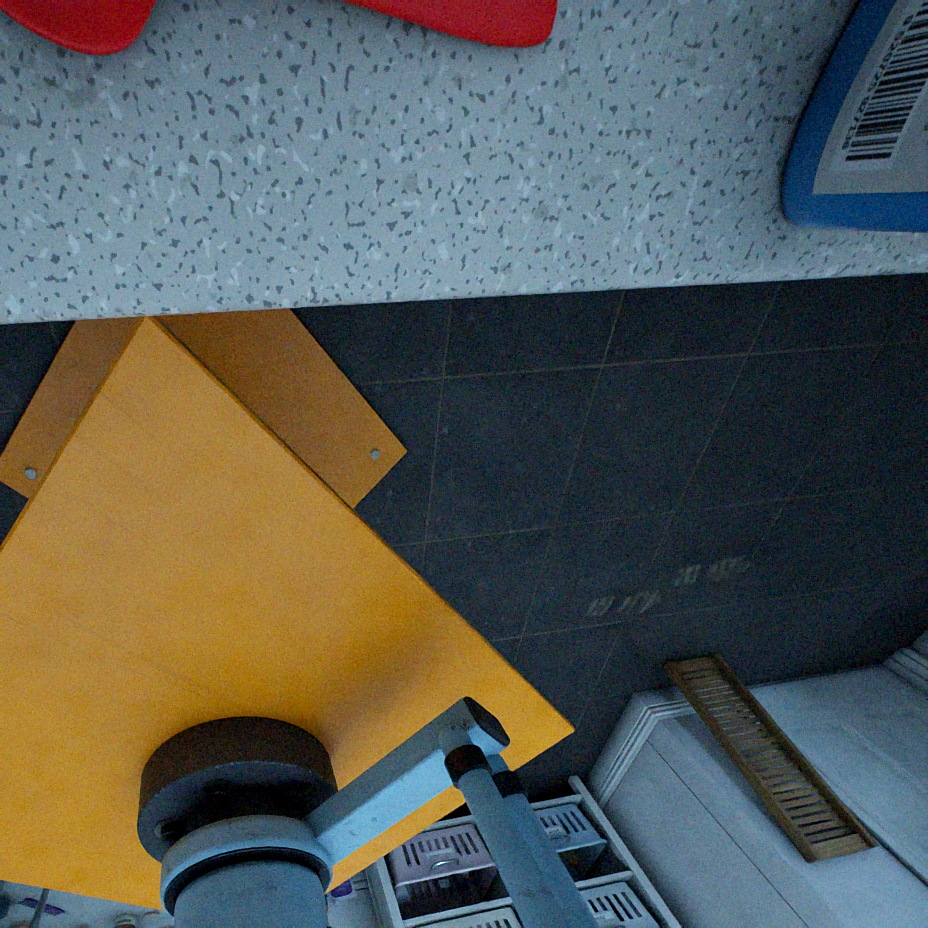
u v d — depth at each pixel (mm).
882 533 1483
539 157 157
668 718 1706
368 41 135
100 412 226
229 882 311
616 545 1316
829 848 1332
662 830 1769
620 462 1155
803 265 193
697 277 190
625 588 1428
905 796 1550
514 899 229
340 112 143
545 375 993
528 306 906
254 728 367
